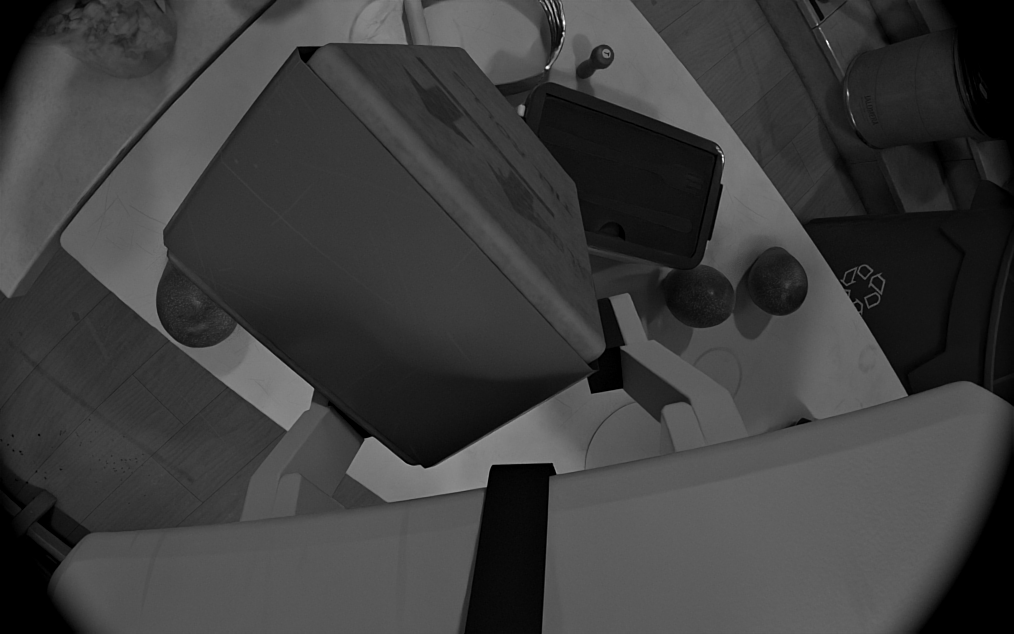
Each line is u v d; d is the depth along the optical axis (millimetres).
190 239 86
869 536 59
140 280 400
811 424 74
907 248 1109
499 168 107
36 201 367
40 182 366
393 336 92
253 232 84
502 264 83
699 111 521
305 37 411
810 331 603
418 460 108
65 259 1054
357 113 73
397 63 93
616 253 405
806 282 497
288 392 445
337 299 89
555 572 68
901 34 1354
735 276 560
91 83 368
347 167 76
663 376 95
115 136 380
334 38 418
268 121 74
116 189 385
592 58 434
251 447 1227
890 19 1351
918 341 1033
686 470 73
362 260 84
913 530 57
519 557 68
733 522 66
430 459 107
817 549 60
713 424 85
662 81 505
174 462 1178
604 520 71
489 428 101
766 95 1506
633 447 487
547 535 71
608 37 484
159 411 1155
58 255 1048
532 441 517
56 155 367
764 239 565
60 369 1077
